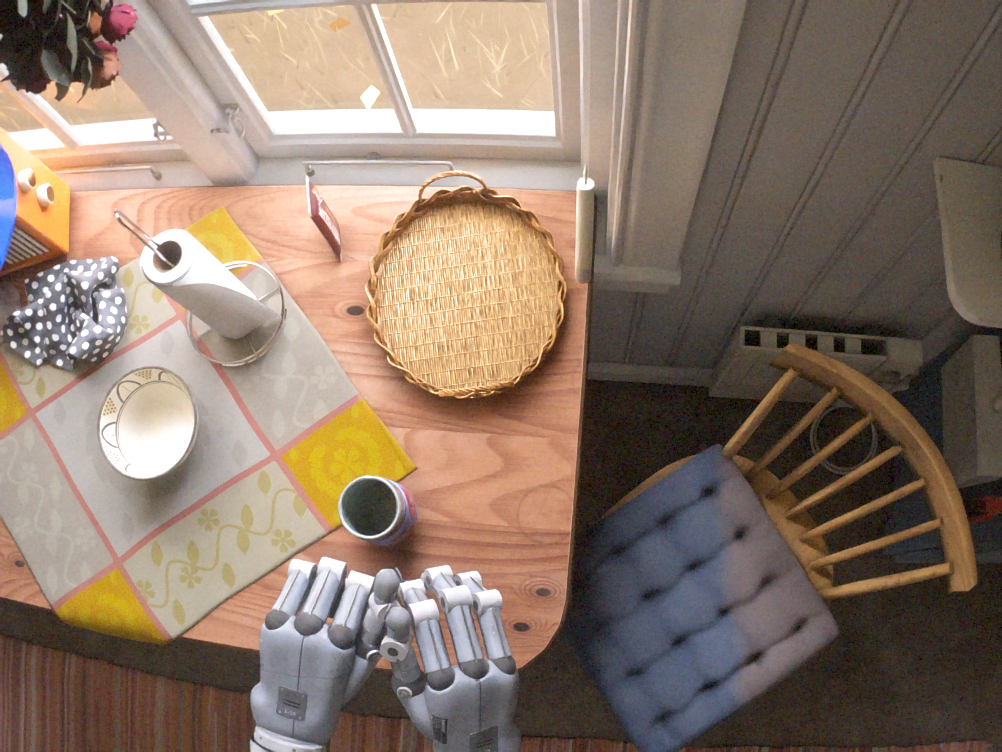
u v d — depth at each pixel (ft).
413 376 3.670
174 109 3.403
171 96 3.293
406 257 3.870
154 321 3.939
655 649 4.173
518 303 3.773
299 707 2.849
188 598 3.610
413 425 3.707
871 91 2.379
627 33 2.256
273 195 4.036
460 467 3.647
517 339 3.739
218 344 3.877
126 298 3.985
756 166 2.976
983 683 5.404
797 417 6.017
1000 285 2.539
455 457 3.659
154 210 4.090
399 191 3.974
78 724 5.913
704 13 2.076
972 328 4.389
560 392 3.684
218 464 3.743
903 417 3.254
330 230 3.652
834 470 5.879
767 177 3.048
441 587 2.977
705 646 4.147
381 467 3.672
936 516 3.309
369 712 5.800
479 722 2.863
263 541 3.643
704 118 2.602
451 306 3.798
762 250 3.734
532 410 3.676
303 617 2.808
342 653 2.797
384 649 2.813
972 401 3.991
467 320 3.778
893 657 5.539
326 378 3.787
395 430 3.709
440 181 4.033
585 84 3.117
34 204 3.739
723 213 3.429
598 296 4.580
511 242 3.848
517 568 3.528
